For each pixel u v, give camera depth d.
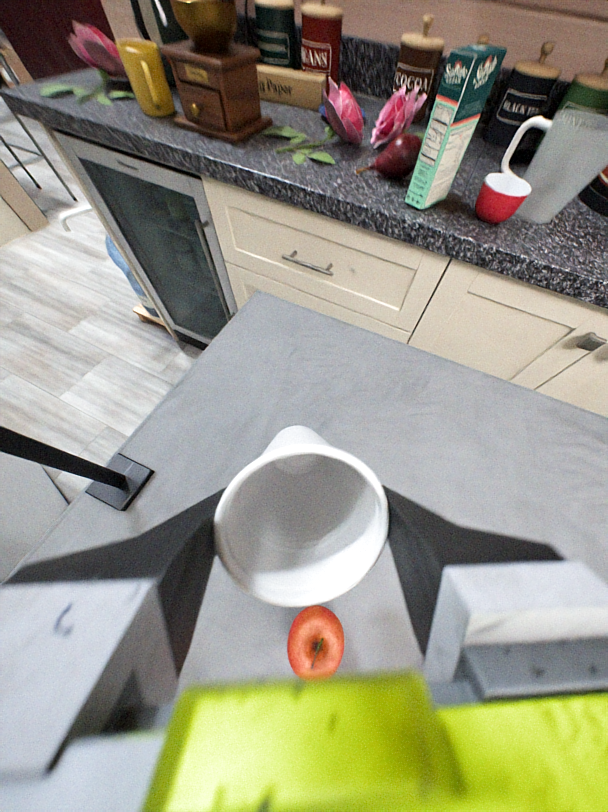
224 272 0.843
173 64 0.519
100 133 0.597
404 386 0.479
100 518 0.345
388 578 0.335
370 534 0.116
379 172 0.526
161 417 0.419
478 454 0.425
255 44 0.806
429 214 0.479
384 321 0.687
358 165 0.559
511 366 0.635
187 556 0.079
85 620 0.053
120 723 0.050
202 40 0.488
